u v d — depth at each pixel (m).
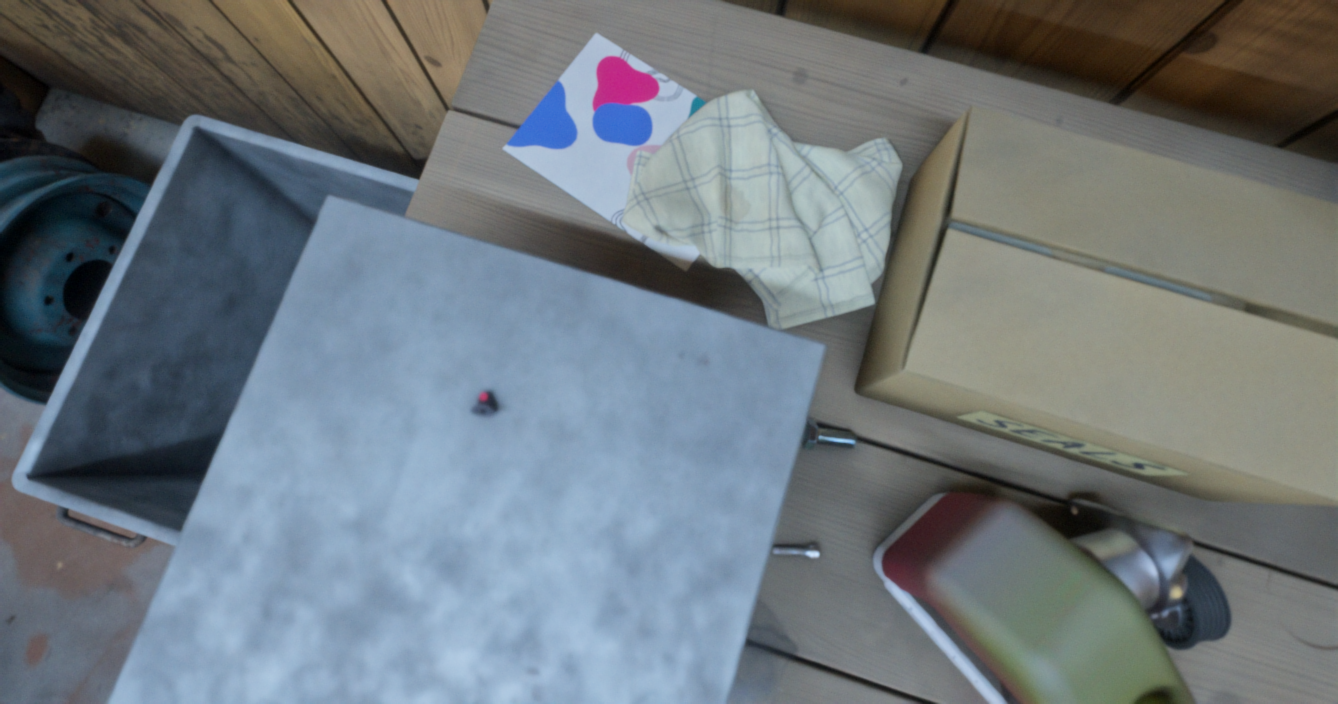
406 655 0.315
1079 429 0.406
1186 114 0.564
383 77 0.965
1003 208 0.405
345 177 0.907
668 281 0.525
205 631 0.319
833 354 0.512
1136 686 0.357
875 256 0.515
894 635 0.473
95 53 1.236
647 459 0.330
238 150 0.940
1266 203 0.414
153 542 1.339
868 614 0.476
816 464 0.497
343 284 0.350
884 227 0.515
